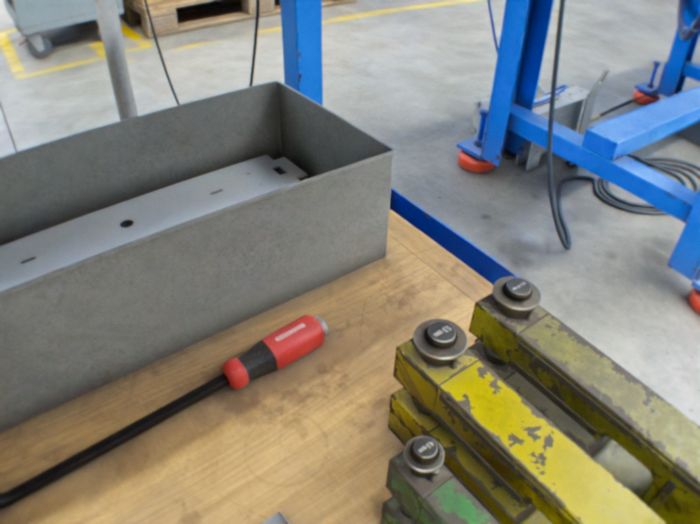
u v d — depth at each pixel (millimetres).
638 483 451
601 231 1225
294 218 625
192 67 2048
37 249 688
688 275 996
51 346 516
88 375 564
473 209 1283
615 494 363
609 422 427
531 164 1430
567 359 463
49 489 484
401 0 2988
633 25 2850
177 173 828
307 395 583
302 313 680
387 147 672
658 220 1269
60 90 1892
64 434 533
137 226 730
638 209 1293
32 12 2034
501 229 1221
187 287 584
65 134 1593
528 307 486
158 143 782
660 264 1133
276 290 672
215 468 512
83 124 1648
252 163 868
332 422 557
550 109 947
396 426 535
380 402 577
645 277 1098
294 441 538
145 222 737
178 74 1988
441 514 355
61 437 530
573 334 486
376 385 595
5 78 2033
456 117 1697
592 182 1401
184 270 569
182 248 552
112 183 771
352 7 2824
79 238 708
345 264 725
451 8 2873
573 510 355
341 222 676
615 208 1305
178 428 546
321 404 574
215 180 826
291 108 839
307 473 511
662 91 1786
